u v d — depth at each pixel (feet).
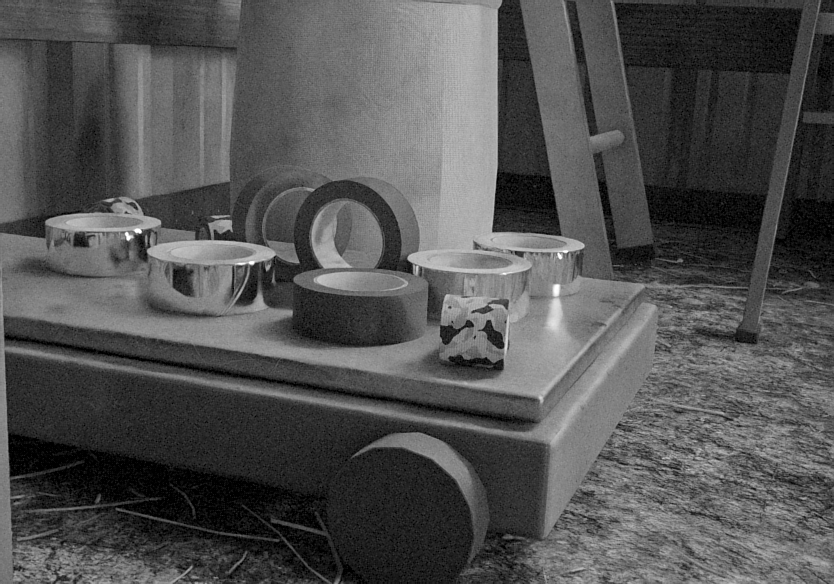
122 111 6.556
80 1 5.071
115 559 2.726
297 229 3.520
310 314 2.988
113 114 6.485
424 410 2.704
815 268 7.187
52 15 4.904
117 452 2.988
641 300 3.910
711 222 8.781
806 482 3.457
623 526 3.064
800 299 6.197
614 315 3.458
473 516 2.507
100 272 3.631
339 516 2.627
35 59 5.790
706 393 4.341
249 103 5.054
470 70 4.834
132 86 6.618
